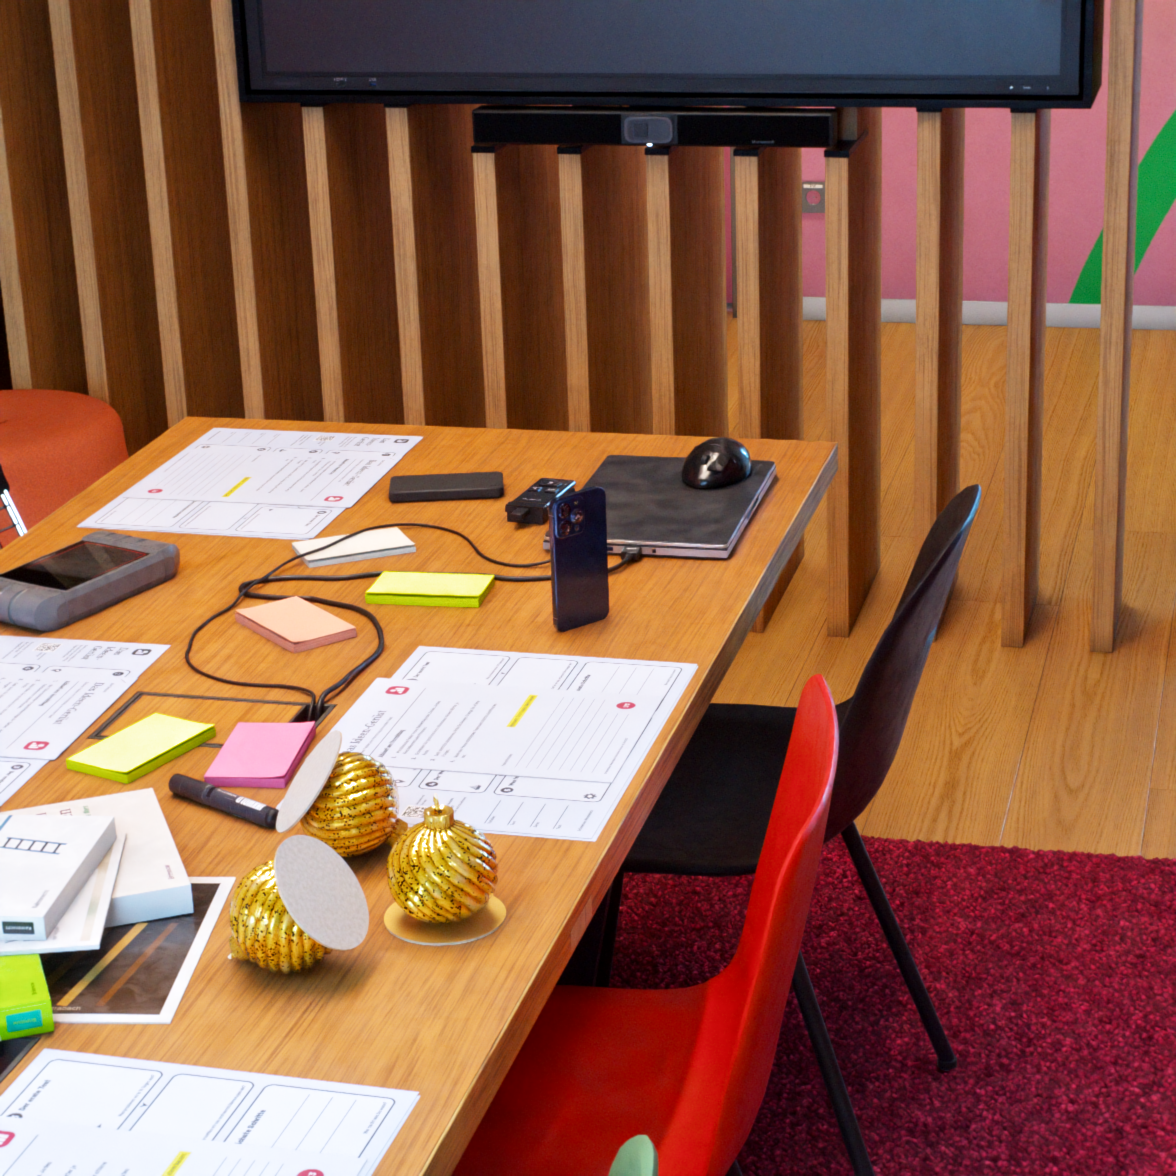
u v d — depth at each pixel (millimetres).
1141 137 6681
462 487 3214
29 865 2160
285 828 2239
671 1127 2391
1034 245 4538
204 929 2156
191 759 2491
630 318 5064
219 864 2274
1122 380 4556
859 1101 3270
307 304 5149
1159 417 6079
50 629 2829
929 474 4675
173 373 4976
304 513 3185
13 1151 1844
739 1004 2500
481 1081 1931
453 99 4626
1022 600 4712
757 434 4729
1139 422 6047
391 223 5126
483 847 2131
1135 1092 3265
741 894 3816
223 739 2534
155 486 3306
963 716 4454
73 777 2461
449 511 3176
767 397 4773
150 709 2613
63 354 5190
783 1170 3129
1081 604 4942
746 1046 2117
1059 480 5659
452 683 2645
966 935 3671
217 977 2080
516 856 2268
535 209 4955
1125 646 4732
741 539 3041
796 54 4461
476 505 3195
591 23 4530
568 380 4784
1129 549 5224
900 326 6952
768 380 4774
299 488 3277
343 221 4861
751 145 4517
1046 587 5035
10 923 2075
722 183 5061
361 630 2802
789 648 4780
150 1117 1883
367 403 5045
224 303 5152
